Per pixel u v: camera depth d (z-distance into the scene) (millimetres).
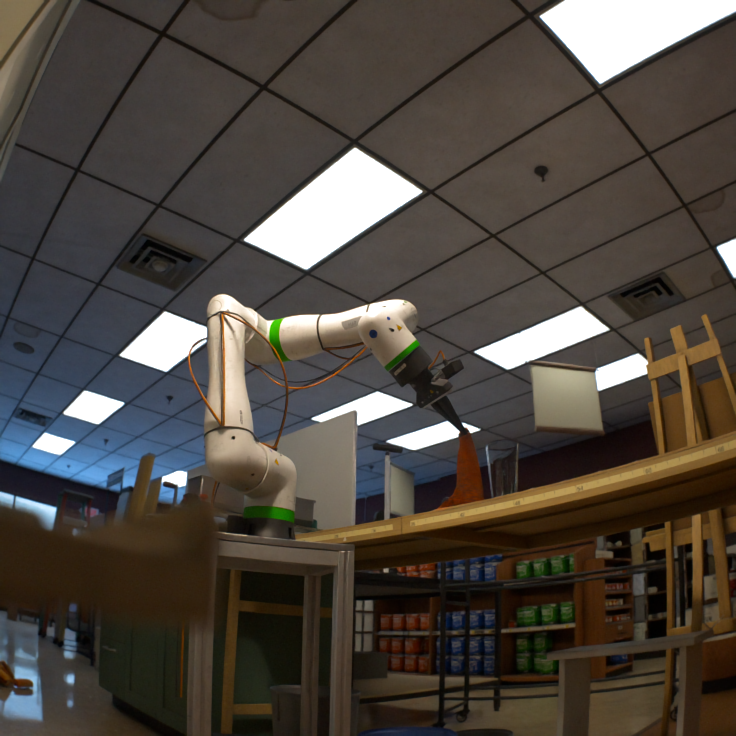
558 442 7773
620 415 6828
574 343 5161
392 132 3030
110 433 7951
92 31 2307
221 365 1480
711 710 1981
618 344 5145
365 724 2842
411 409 6702
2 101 967
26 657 3581
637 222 3561
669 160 2998
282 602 2189
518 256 4015
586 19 2232
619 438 7274
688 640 1017
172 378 6086
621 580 4753
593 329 4918
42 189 3352
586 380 4959
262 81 2706
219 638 1958
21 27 707
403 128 2999
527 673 4629
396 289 4463
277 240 3945
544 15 2253
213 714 1820
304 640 1540
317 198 3551
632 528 1474
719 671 2419
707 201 3269
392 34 2435
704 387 1912
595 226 3646
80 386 6389
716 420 1861
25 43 788
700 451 907
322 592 2329
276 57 2567
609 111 2738
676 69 2386
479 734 1642
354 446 3000
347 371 5816
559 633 4697
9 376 6207
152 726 2192
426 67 2610
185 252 4044
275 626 2130
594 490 1059
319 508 3044
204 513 126
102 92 2684
